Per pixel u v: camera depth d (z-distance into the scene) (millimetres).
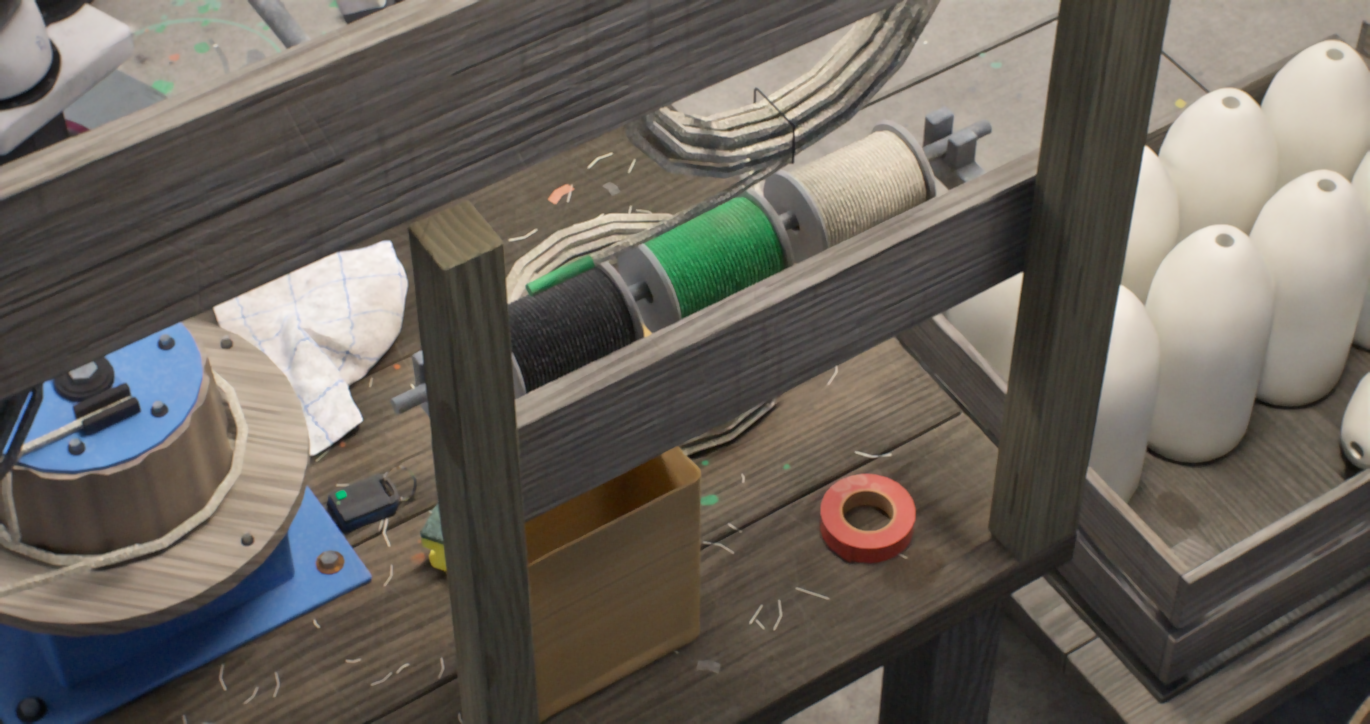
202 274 1437
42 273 1369
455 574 1728
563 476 1755
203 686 2036
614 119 1551
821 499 2163
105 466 1910
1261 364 2715
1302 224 2676
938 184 3544
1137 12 1711
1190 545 2486
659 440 1793
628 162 2426
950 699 2275
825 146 3592
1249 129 2751
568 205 2388
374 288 2283
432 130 1468
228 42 3725
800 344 1816
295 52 1394
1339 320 2743
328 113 1413
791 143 1765
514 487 1655
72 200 1349
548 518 2020
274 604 2081
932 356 2714
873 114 3635
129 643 2029
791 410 2227
